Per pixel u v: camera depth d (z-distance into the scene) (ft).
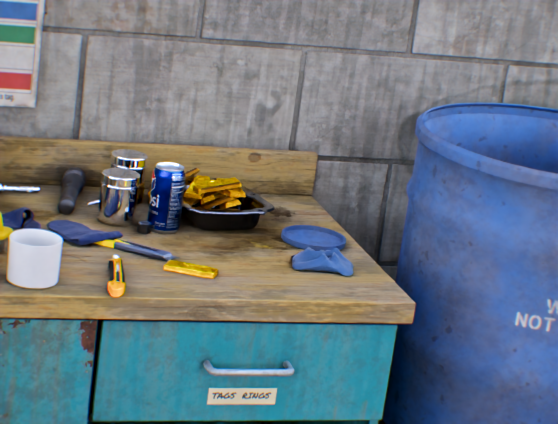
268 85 10.357
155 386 8.503
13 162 9.843
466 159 9.243
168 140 10.283
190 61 10.151
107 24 9.917
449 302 9.502
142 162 9.725
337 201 10.777
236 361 8.594
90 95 10.035
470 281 9.376
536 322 9.268
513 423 9.464
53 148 9.888
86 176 10.010
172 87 10.173
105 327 8.307
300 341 8.667
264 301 8.481
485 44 10.710
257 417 8.745
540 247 9.123
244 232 9.555
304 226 9.731
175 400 8.565
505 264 9.239
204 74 10.207
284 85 10.390
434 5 10.510
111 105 10.096
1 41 9.745
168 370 8.494
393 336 8.826
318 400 8.821
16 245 8.110
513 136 10.743
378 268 9.240
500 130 10.709
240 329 8.538
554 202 9.054
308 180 10.460
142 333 8.379
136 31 9.985
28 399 8.314
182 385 8.547
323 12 10.303
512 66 10.825
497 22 10.682
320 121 10.545
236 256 9.104
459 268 9.418
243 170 10.304
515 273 9.226
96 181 10.040
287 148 10.542
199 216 9.443
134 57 10.036
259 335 8.583
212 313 8.415
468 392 9.521
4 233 8.604
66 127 10.058
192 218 9.468
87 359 8.337
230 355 8.572
